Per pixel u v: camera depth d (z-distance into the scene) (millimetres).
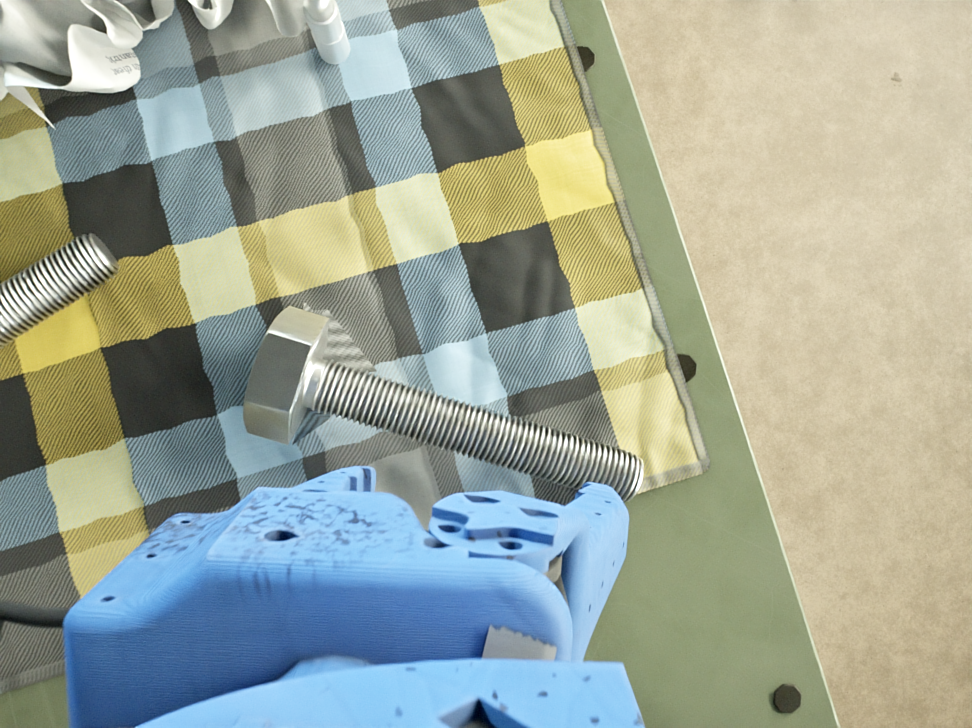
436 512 106
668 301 260
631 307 258
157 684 88
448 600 87
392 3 266
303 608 87
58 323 251
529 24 267
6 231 254
